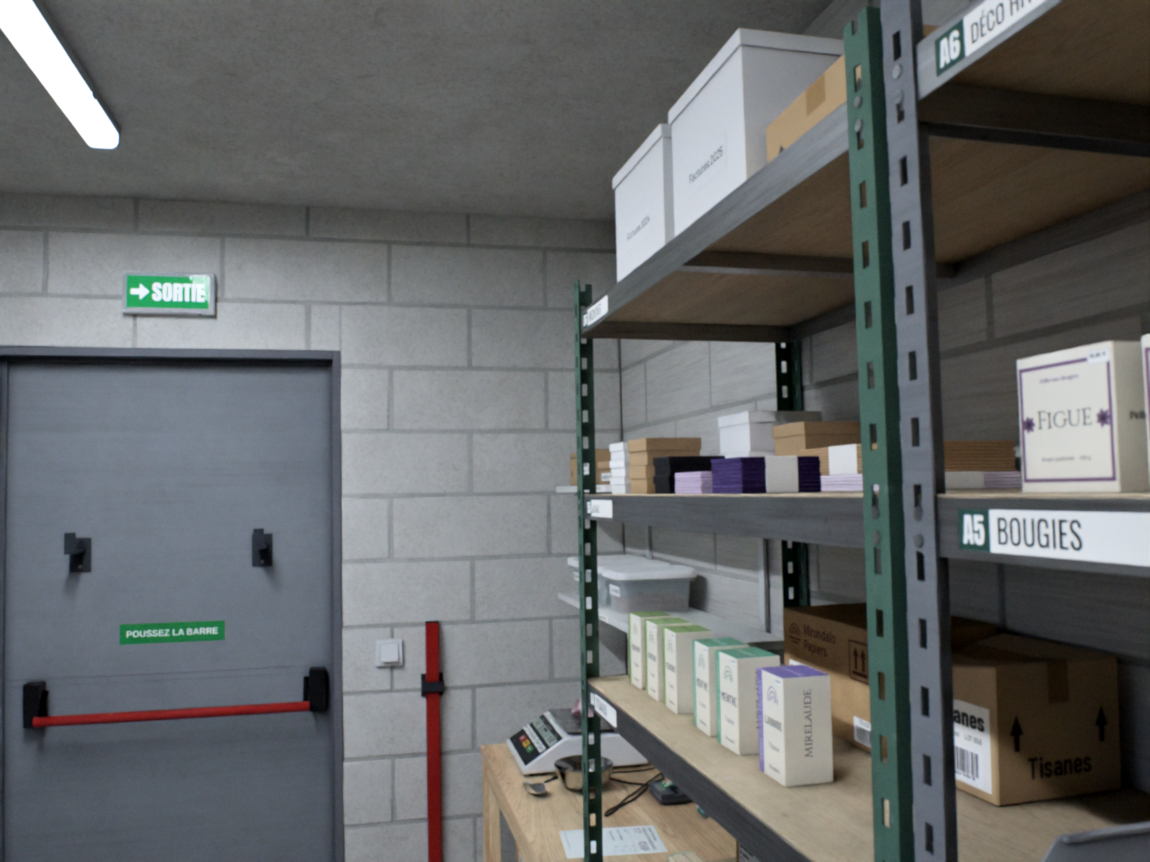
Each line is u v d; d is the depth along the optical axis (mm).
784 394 1828
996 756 942
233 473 2723
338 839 2657
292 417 2772
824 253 1223
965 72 685
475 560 2801
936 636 639
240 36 1712
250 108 2037
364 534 2728
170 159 2334
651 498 1263
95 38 1702
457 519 2795
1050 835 859
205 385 2720
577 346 1665
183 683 2654
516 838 2103
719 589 2154
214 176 2468
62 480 2614
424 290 2816
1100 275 1043
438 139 2244
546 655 2832
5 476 2566
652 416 2635
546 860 1786
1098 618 1047
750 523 947
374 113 2081
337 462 2724
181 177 2469
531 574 2837
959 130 736
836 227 1100
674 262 1168
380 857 2681
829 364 1650
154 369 2690
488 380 2845
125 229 2630
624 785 2236
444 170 2463
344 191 2617
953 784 671
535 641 2827
